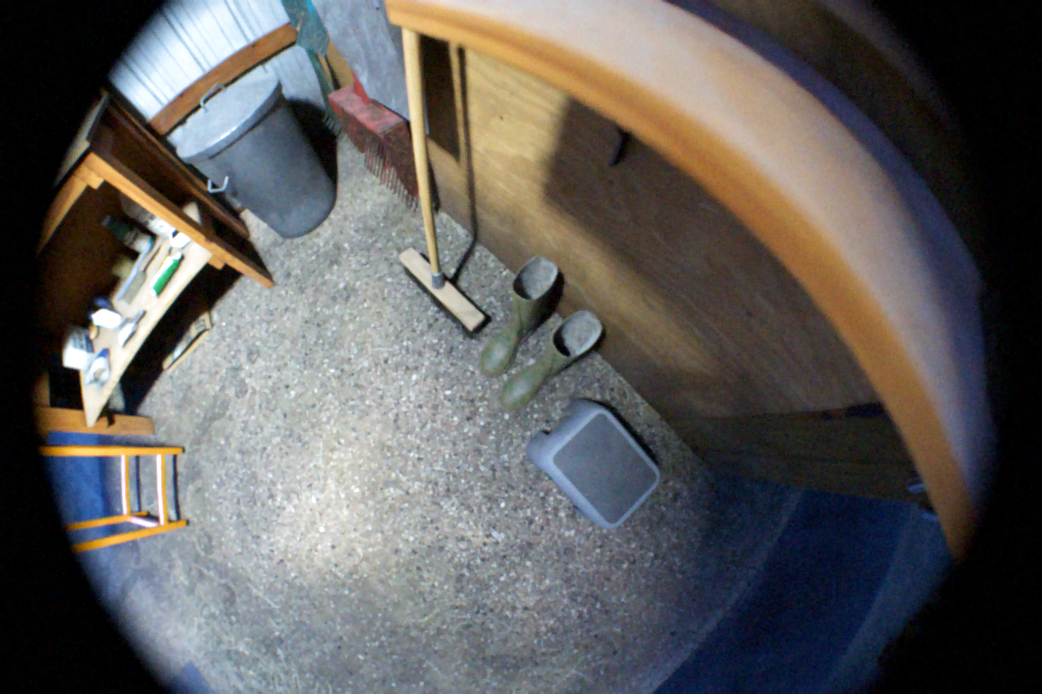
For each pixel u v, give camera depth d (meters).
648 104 0.085
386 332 0.993
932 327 0.063
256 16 0.541
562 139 0.432
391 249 1.082
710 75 0.087
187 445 0.810
